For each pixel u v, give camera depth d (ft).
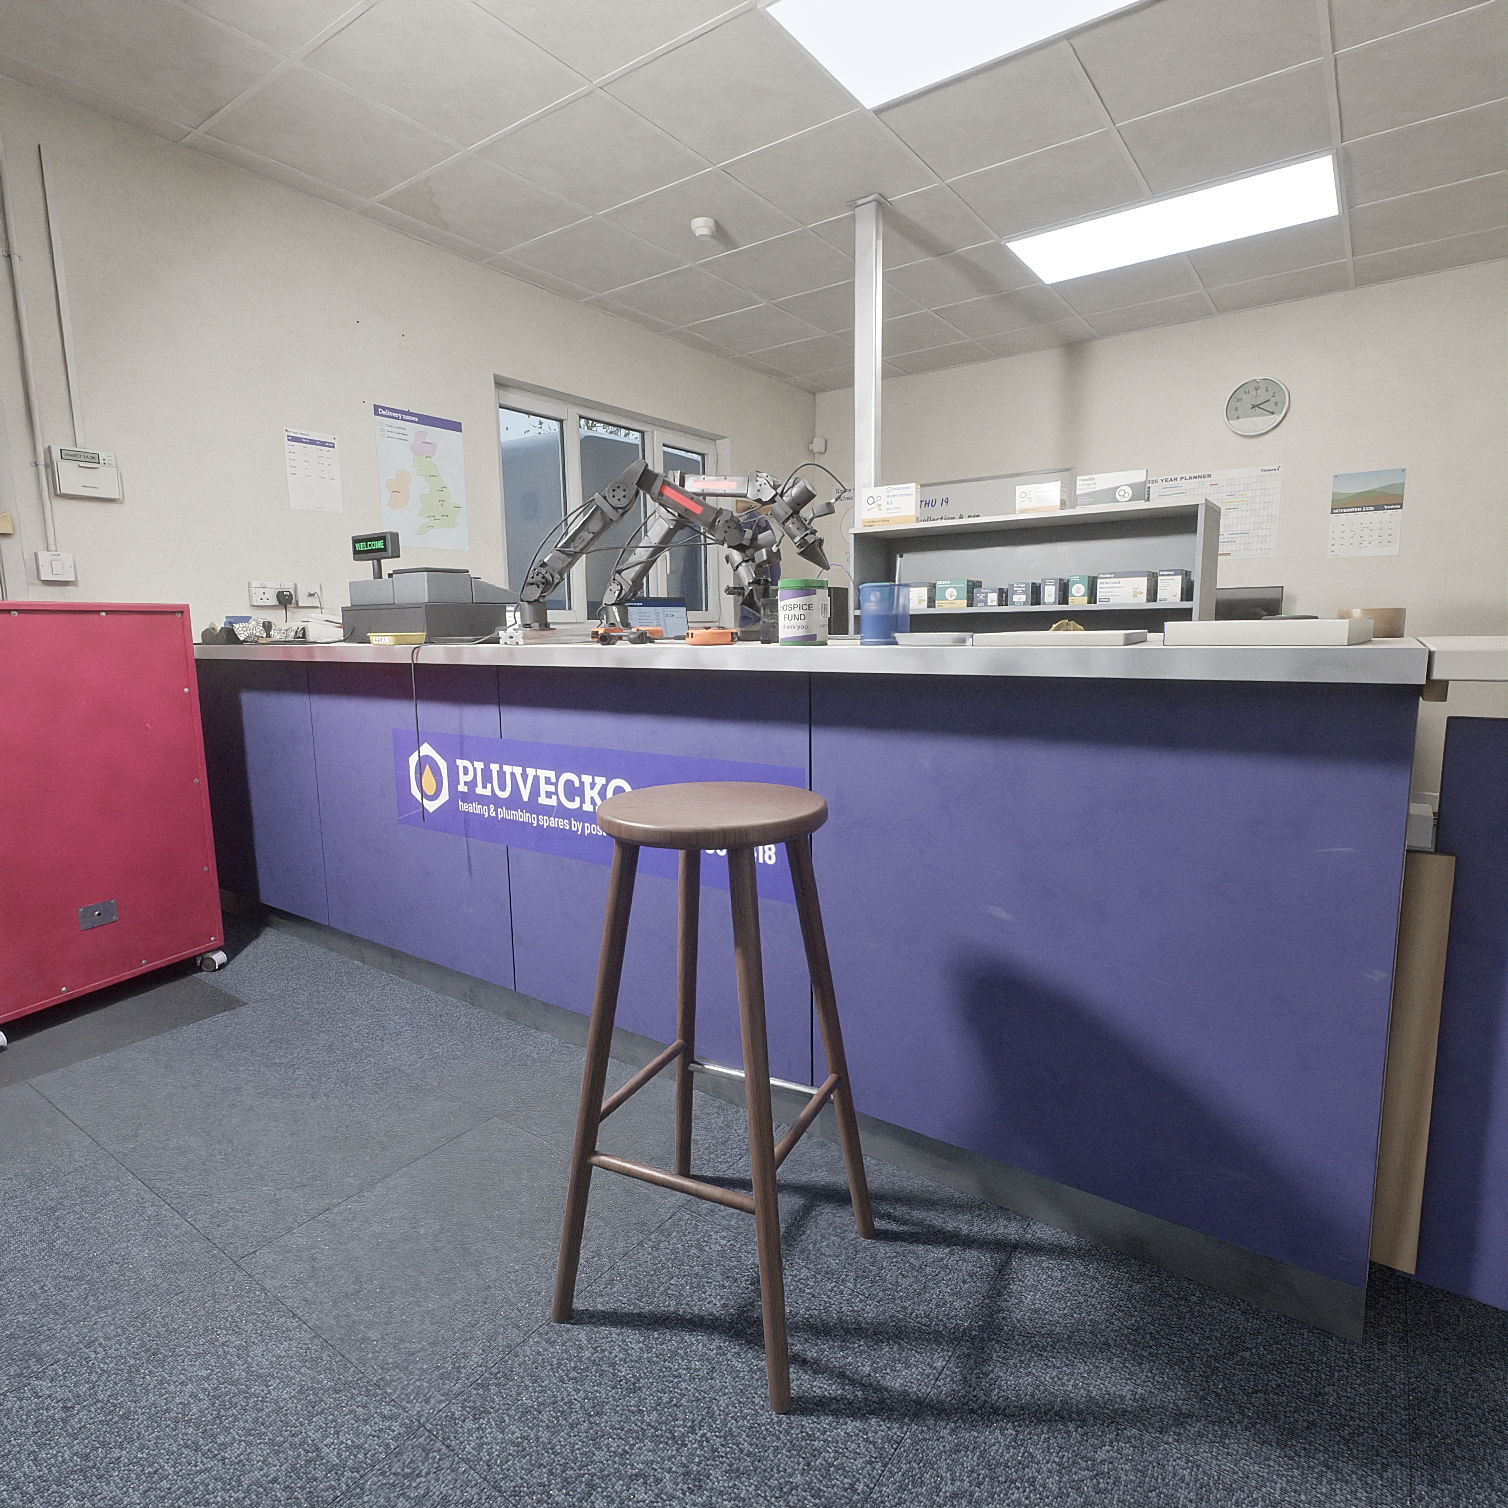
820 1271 4.415
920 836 4.784
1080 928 4.334
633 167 10.207
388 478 11.898
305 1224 4.827
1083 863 4.286
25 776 7.013
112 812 7.618
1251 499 15.522
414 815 7.597
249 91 8.669
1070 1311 4.138
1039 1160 4.612
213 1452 3.498
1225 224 11.810
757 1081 3.644
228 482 10.286
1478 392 13.608
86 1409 3.702
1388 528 14.451
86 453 9.089
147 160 9.424
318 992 7.926
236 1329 4.110
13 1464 3.465
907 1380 3.775
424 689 7.287
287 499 10.844
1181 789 3.987
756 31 7.912
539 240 12.056
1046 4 7.553
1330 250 12.835
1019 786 4.426
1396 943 3.635
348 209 11.127
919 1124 5.013
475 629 8.253
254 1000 7.776
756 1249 4.577
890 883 4.929
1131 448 16.555
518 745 6.668
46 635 7.104
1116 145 9.901
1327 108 9.260
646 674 5.814
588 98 8.870
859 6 7.539
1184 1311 4.130
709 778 5.605
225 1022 7.346
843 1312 4.151
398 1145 5.551
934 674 4.619
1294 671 3.388
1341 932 3.693
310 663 8.298
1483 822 3.531
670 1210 4.892
